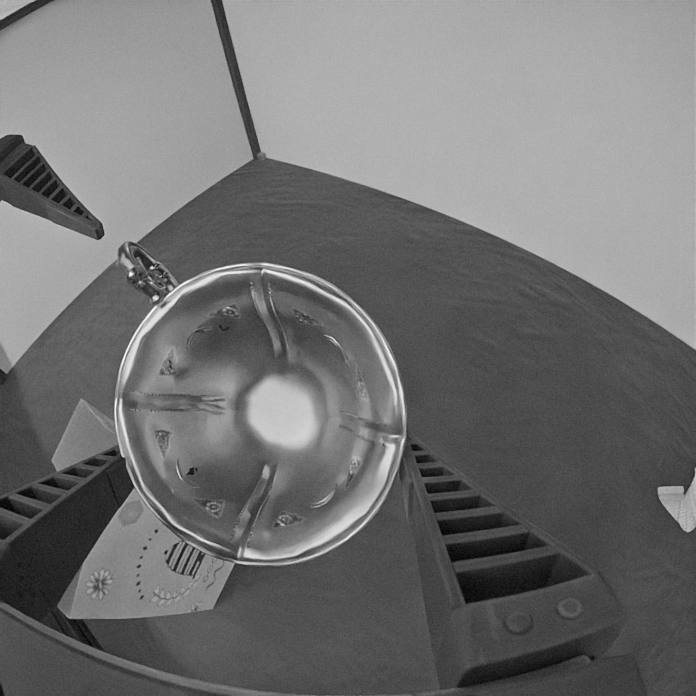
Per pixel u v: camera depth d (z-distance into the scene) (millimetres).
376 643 329
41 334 663
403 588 364
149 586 245
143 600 236
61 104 453
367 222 713
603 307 546
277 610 359
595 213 479
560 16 282
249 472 141
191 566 305
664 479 374
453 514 74
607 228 481
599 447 421
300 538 104
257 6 527
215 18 580
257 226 747
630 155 368
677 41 194
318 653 326
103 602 189
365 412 115
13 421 538
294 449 151
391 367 105
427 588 67
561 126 416
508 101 442
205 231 764
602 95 334
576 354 504
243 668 316
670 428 412
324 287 108
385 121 620
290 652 328
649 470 387
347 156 755
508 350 522
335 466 131
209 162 836
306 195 792
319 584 376
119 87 532
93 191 625
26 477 469
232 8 556
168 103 648
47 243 590
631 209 425
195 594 318
